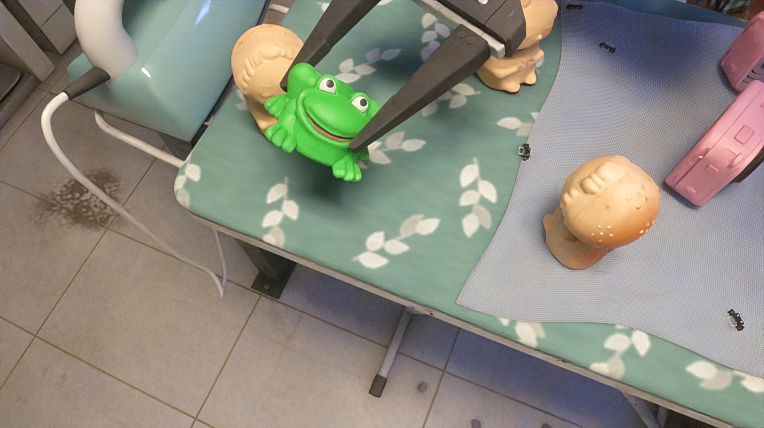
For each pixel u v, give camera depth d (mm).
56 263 1369
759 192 397
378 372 1219
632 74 452
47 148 1536
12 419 1193
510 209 397
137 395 1212
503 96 446
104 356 1255
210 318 1289
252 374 1226
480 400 1183
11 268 1366
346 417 1177
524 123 433
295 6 503
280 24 493
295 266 1343
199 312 1297
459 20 307
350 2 328
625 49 465
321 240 392
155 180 1472
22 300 1325
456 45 298
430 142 428
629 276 371
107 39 370
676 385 337
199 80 432
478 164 417
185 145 748
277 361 1238
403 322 1243
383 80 458
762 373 336
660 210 393
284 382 1215
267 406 1193
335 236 393
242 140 435
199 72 430
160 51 404
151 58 400
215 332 1273
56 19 1616
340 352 1242
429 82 298
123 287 1333
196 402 1201
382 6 499
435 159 420
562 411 1166
